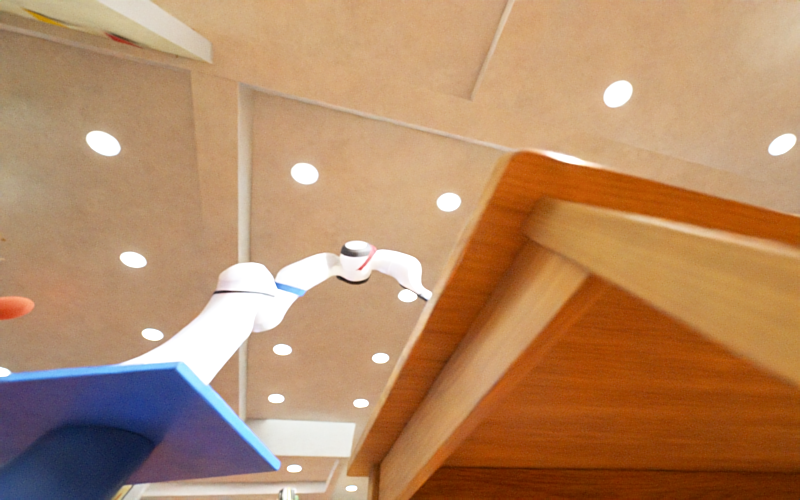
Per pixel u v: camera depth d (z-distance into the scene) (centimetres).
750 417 42.6
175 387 24.5
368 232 245.4
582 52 180.2
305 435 401.9
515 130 187.1
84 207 216.7
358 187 221.7
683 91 197.2
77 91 174.9
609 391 35.3
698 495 50.5
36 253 236.4
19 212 215.7
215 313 47.3
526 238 21.2
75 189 208.6
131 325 290.0
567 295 15.5
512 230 20.7
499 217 20.0
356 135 199.8
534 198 19.4
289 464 427.6
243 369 327.8
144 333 297.4
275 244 246.3
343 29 166.1
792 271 6.9
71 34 145.8
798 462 56.7
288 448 380.0
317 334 316.0
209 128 174.7
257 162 206.0
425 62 177.9
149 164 201.9
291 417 415.4
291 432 401.8
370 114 177.4
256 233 239.0
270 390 372.4
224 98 166.2
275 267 260.2
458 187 227.1
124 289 263.4
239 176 194.0
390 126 197.9
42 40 160.3
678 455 50.0
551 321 16.3
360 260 77.8
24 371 319.8
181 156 200.3
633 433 43.2
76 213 219.0
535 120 184.4
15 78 169.3
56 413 25.6
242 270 54.6
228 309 48.8
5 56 163.2
